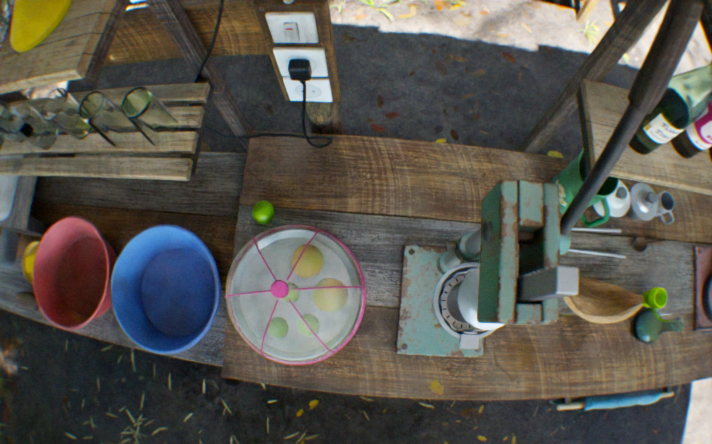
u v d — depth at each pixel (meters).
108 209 1.120
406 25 2.013
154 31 0.671
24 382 1.674
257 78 1.969
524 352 0.869
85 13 0.373
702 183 0.579
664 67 0.225
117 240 1.100
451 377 0.864
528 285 0.372
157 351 0.912
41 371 1.689
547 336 0.874
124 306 0.970
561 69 1.949
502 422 1.616
